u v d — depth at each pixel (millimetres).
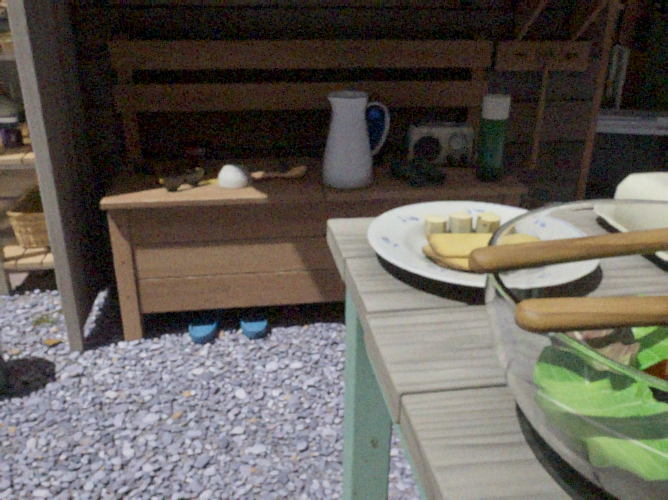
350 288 521
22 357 1750
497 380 372
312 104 1994
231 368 1735
